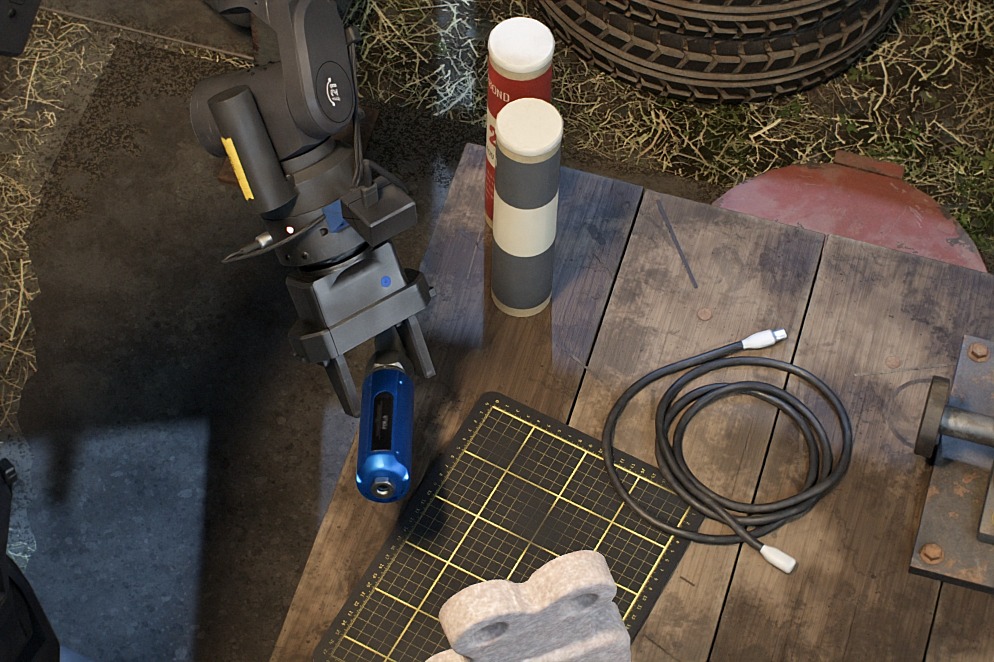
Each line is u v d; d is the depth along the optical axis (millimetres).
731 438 2239
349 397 2119
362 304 2098
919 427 2203
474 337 2289
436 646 2120
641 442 2235
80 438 3223
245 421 3242
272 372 3282
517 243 2211
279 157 2045
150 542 3145
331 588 2151
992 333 2303
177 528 3157
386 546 2169
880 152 3501
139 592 3107
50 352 3291
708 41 3420
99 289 3345
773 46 3430
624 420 2246
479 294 2314
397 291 2110
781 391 2251
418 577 2154
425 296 2126
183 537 3150
